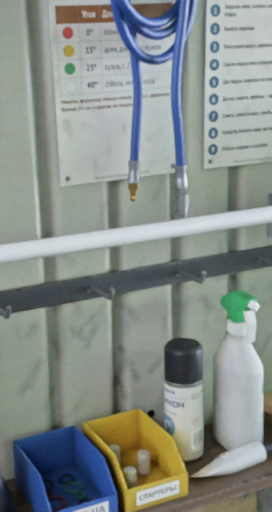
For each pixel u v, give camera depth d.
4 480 1.278
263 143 1.472
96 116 1.318
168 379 1.405
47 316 1.380
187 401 1.402
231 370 1.420
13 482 1.390
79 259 1.369
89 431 1.396
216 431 1.495
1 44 1.230
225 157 1.444
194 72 1.382
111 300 1.426
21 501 1.337
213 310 1.516
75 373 1.417
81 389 1.430
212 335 1.528
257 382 1.419
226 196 1.470
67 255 1.357
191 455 1.431
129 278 1.411
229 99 1.419
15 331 1.349
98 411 1.456
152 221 1.414
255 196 1.497
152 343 1.473
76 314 1.391
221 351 1.448
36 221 1.320
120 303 1.435
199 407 1.417
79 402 1.435
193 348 1.388
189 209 1.441
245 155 1.461
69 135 1.305
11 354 1.355
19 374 1.370
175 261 1.446
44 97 1.287
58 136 1.298
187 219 1.275
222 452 1.466
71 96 1.292
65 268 1.361
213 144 1.427
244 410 1.426
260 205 1.506
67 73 1.280
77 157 1.320
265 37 1.422
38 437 1.383
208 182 1.445
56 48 1.263
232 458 1.389
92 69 1.297
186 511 1.332
